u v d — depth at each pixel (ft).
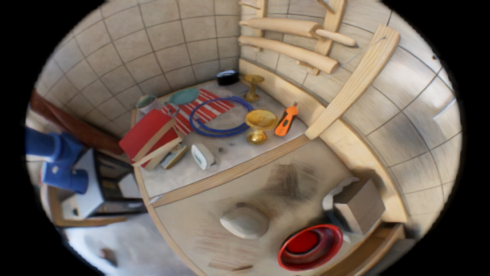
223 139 1.350
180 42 1.178
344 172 1.112
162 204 0.912
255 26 0.864
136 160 0.813
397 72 0.313
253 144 1.313
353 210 0.575
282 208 0.935
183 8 0.620
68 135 0.727
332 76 0.872
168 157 1.133
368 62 0.385
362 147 0.881
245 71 1.977
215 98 1.740
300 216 0.875
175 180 1.067
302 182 1.078
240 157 1.233
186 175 1.105
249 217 0.727
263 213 0.913
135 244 1.673
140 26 0.598
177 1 0.457
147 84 1.543
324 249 0.543
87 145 1.375
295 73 1.242
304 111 1.407
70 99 0.651
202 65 1.774
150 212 0.839
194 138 1.351
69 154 0.662
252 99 1.654
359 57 0.513
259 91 1.873
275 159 1.235
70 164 0.691
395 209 0.478
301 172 1.139
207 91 1.852
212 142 1.326
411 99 0.314
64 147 0.556
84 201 0.758
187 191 1.018
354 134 0.924
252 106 1.657
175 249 0.619
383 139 0.689
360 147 0.904
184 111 1.586
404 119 0.435
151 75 1.444
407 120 0.411
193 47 1.364
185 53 1.405
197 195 0.997
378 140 0.744
